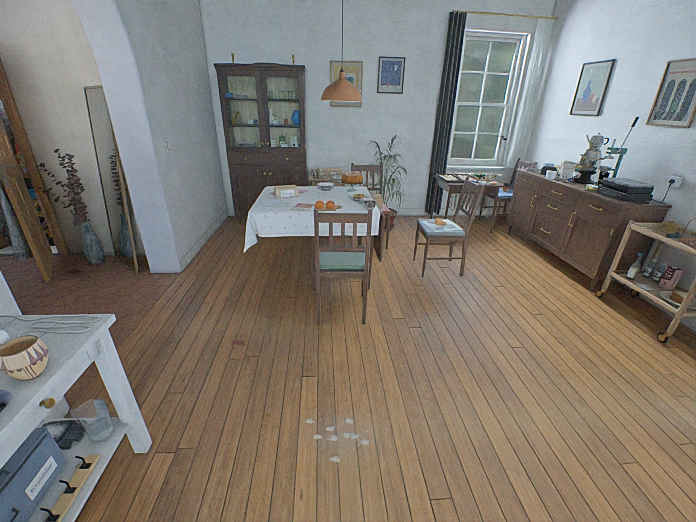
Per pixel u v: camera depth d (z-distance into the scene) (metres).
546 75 4.130
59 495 1.141
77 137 2.989
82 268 3.211
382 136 4.472
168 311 2.583
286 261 3.456
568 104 3.769
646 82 2.816
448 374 2.037
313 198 2.937
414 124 4.433
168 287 2.921
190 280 3.043
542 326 2.506
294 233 2.611
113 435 1.368
